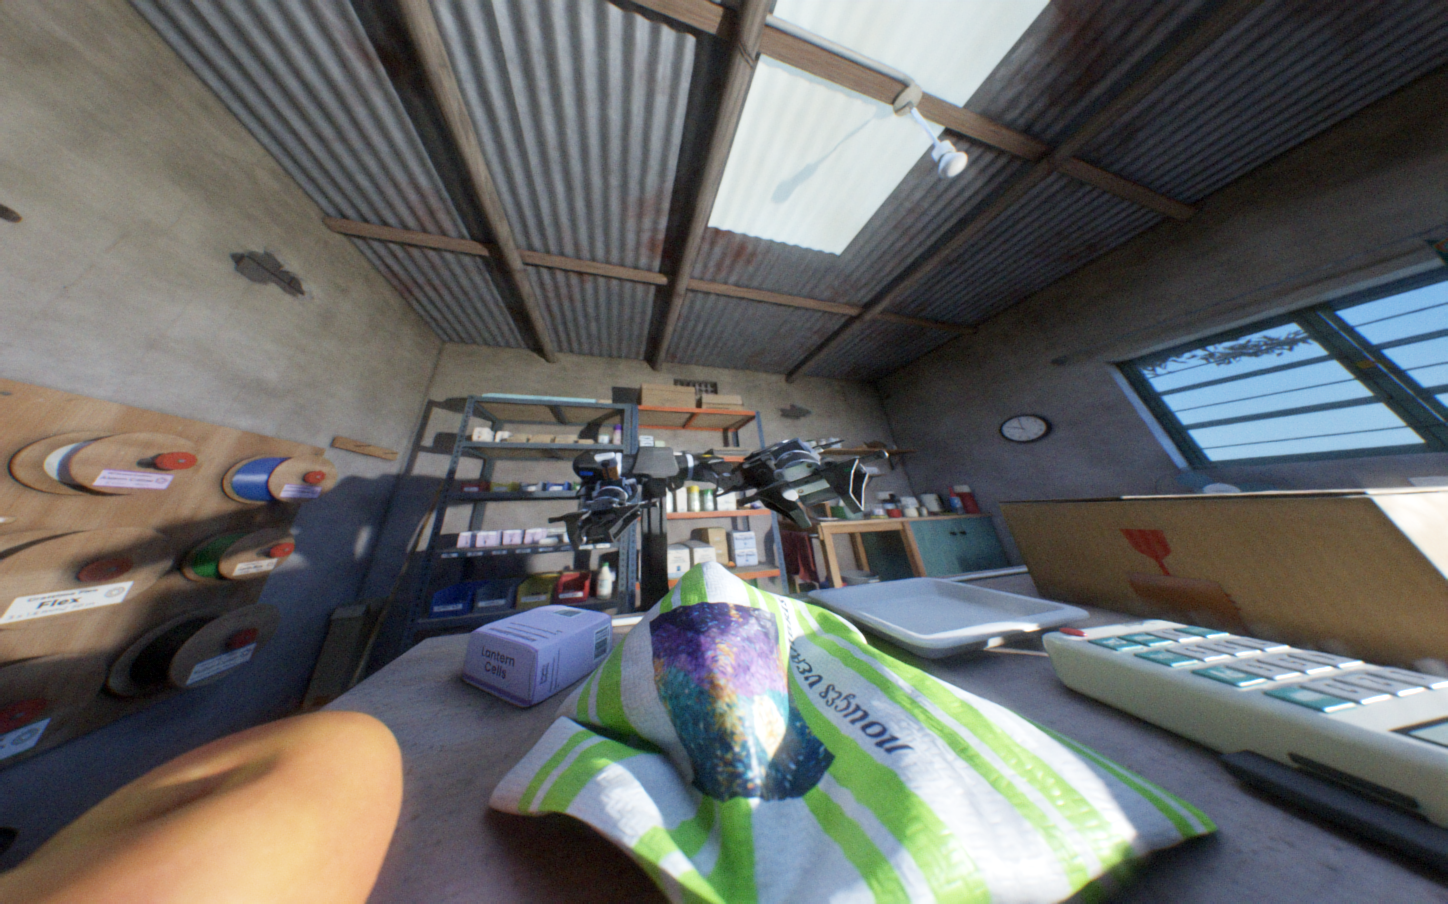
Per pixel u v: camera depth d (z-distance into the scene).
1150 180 1.303
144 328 0.813
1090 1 0.835
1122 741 0.143
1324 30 0.910
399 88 0.939
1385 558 0.197
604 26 0.835
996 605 0.310
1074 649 0.178
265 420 1.099
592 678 0.170
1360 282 1.096
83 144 0.710
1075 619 0.246
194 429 0.899
